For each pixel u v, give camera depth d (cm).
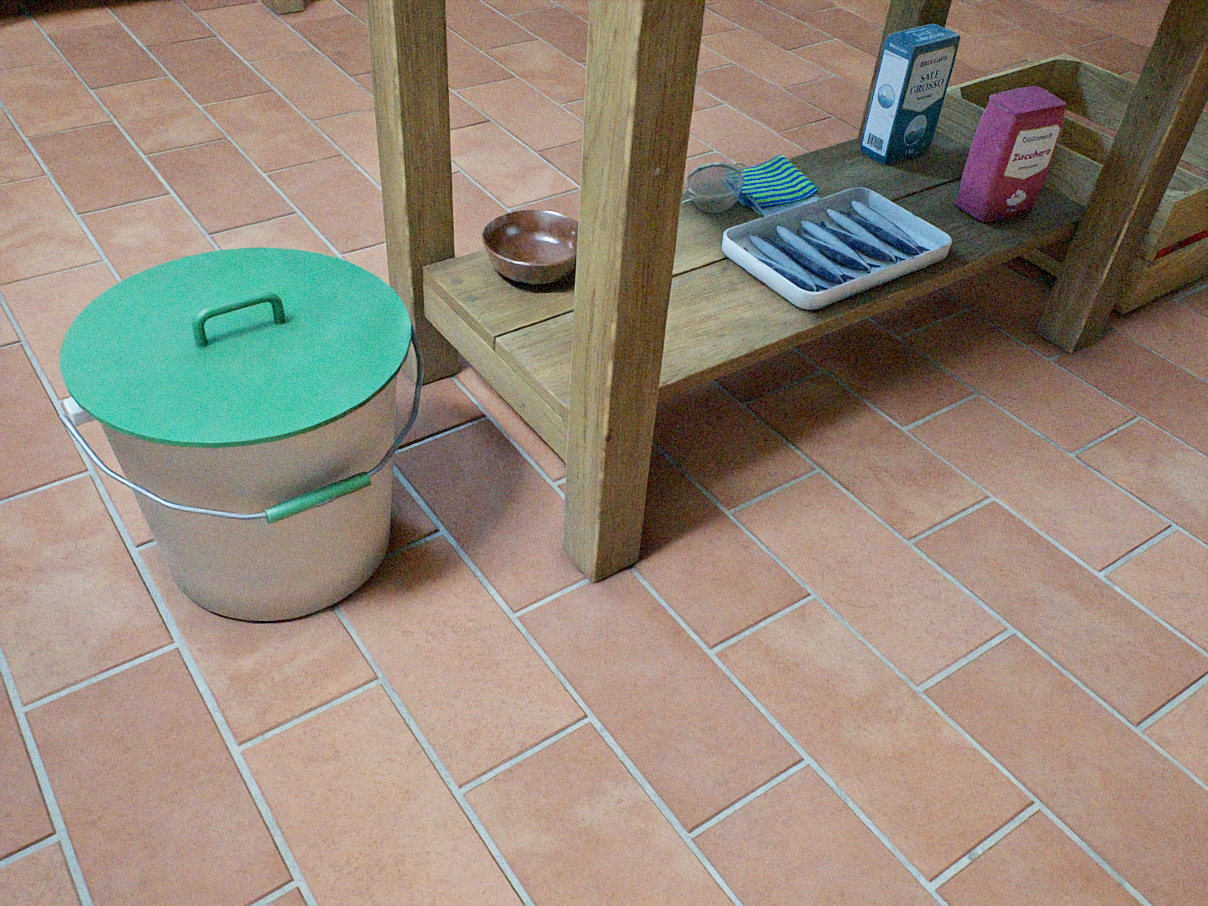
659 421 131.2
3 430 123.7
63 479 118.6
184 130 181.2
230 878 86.0
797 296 119.4
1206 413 138.4
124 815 89.5
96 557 110.2
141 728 95.7
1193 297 159.2
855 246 129.4
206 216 161.0
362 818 90.3
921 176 146.2
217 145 178.0
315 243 157.3
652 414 99.8
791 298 120.3
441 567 111.6
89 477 118.7
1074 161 151.7
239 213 162.3
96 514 114.6
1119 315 154.5
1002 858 91.0
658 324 92.8
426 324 128.3
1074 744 99.8
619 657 104.2
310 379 91.2
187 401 88.1
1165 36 122.4
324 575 102.4
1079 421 135.8
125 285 100.1
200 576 100.5
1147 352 147.9
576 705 99.7
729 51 221.1
